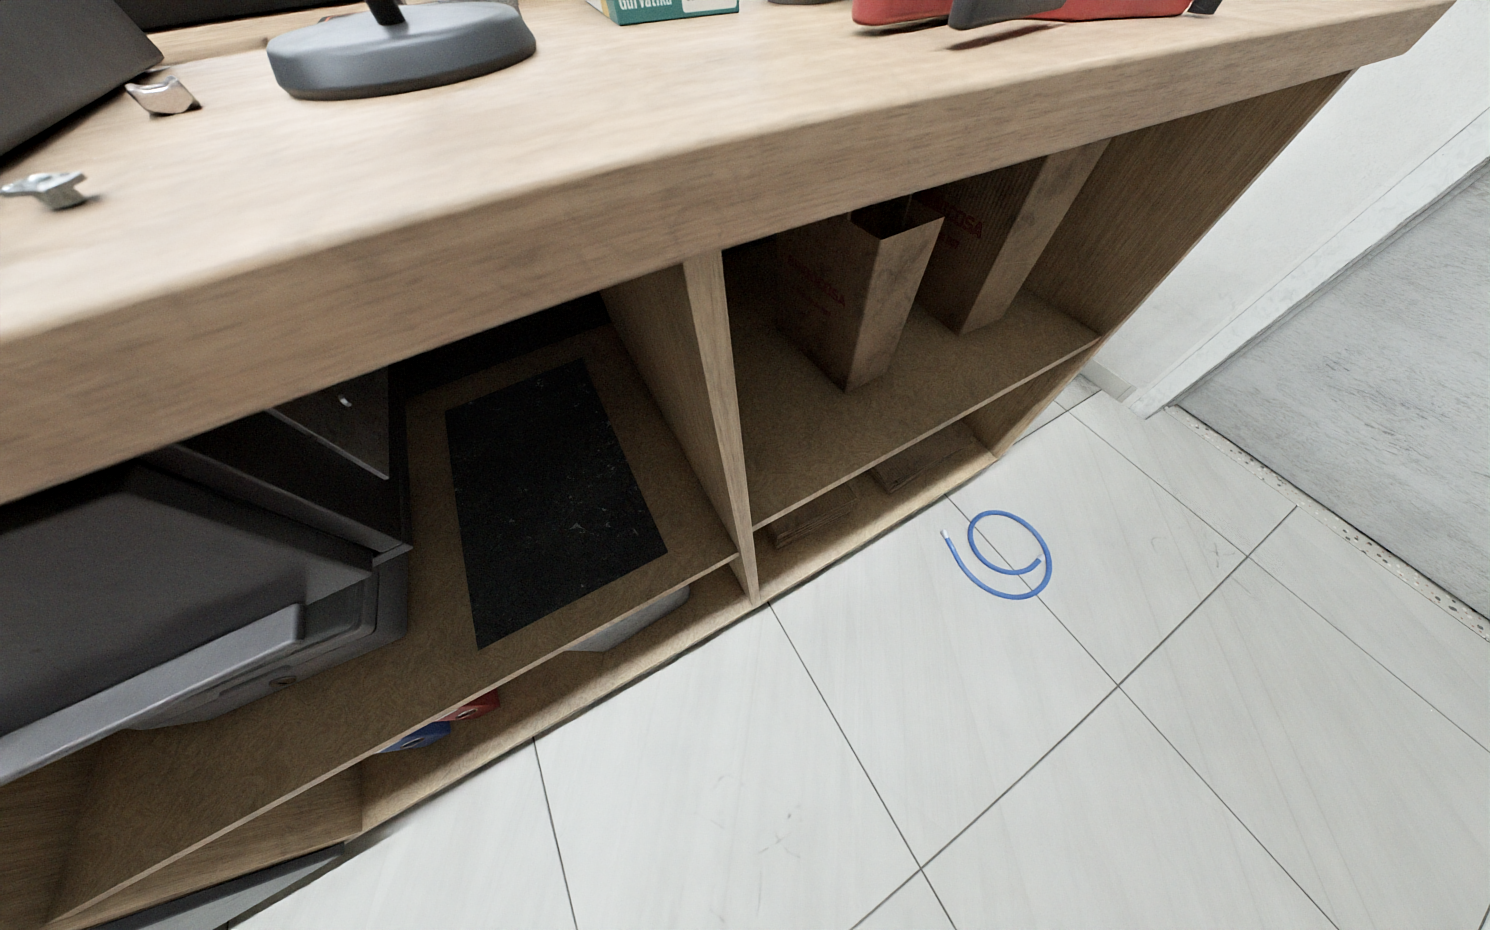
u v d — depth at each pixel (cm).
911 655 85.8
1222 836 67.1
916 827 69.7
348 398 20.4
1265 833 67.0
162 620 14.7
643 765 75.8
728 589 82.9
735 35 20.1
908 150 15.6
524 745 77.7
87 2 18.3
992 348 63.9
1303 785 70.5
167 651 15.9
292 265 9.1
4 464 8.9
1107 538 99.3
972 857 67.1
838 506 82.4
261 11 35.1
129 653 15.0
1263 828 67.4
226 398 10.3
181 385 9.6
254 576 15.5
